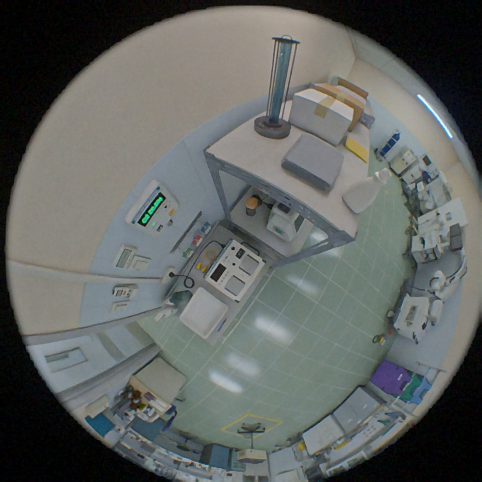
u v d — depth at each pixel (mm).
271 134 425
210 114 351
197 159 484
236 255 913
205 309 918
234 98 355
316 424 1055
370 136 2359
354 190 321
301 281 1816
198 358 1578
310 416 1205
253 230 1034
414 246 1626
